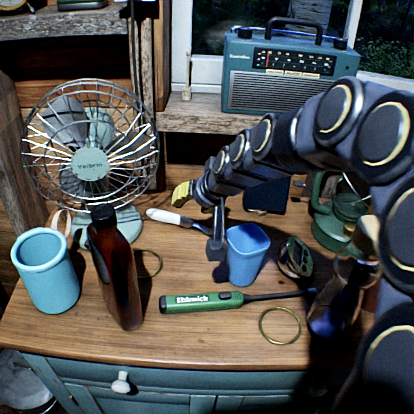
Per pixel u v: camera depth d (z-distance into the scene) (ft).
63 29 1.907
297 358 1.631
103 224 1.354
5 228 3.670
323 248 2.241
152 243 2.209
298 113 0.845
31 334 1.639
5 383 3.131
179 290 1.936
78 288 1.817
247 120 2.296
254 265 1.838
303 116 0.807
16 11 1.996
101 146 1.797
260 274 2.053
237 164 1.170
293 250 1.970
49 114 1.581
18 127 2.742
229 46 2.017
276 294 1.881
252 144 1.078
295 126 0.843
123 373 1.806
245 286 1.979
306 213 2.514
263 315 1.816
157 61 2.058
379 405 0.359
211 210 1.908
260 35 2.170
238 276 1.888
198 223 2.326
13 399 3.024
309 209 2.551
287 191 2.292
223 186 1.429
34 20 1.859
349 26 2.223
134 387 1.982
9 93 2.528
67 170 1.853
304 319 1.814
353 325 1.782
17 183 2.801
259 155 1.006
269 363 1.610
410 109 0.466
